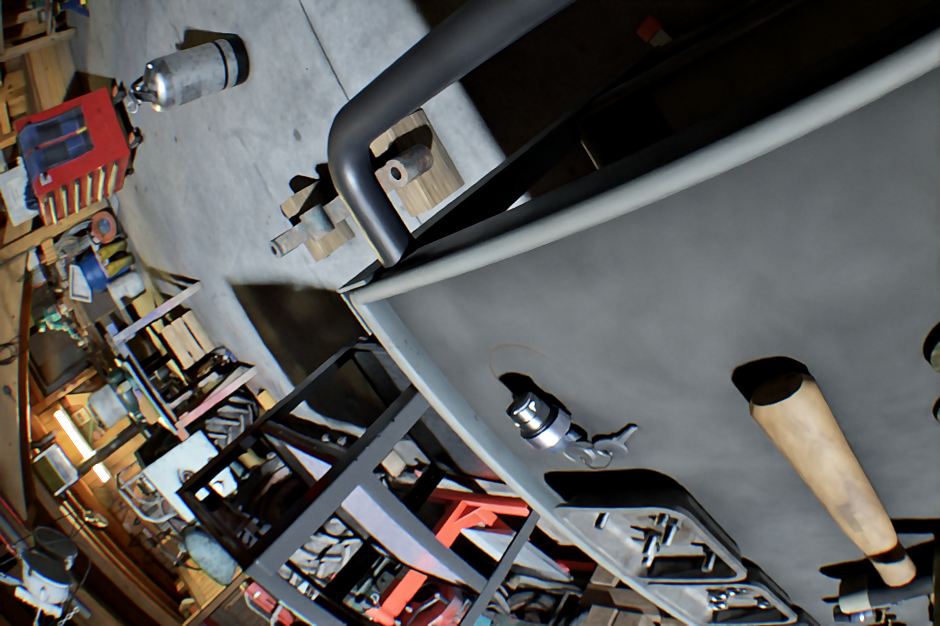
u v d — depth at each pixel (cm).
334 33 135.0
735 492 24.1
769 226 18.8
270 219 179.3
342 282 170.2
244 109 165.2
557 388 25.8
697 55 51.7
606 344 23.5
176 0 170.8
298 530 65.3
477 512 167.6
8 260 211.4
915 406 18.4
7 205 155.0
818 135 17.2
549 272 23.3
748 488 23.6
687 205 19.8
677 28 100.9
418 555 96.6
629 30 104.5
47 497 156.0
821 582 25.0
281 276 190.9
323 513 72.5
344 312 177.1
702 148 17.5
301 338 204.2
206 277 240.8
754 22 48.7
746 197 18.9
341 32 133.8
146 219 272.8
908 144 16.0
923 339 17.5
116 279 328.5
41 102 246.6
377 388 152.4
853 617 22.2
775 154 18.0
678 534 26.9
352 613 79.4
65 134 173.1
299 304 192.1
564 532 29.4
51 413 291.3
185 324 297.4
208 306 259.0
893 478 19.9
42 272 277.6
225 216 199.1
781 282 19.3
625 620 124.0
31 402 270.8
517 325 25.3
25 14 219.2
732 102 53.5
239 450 100.1
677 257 20.7
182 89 129.2
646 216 20.6
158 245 275.8
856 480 18.3
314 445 94.5
